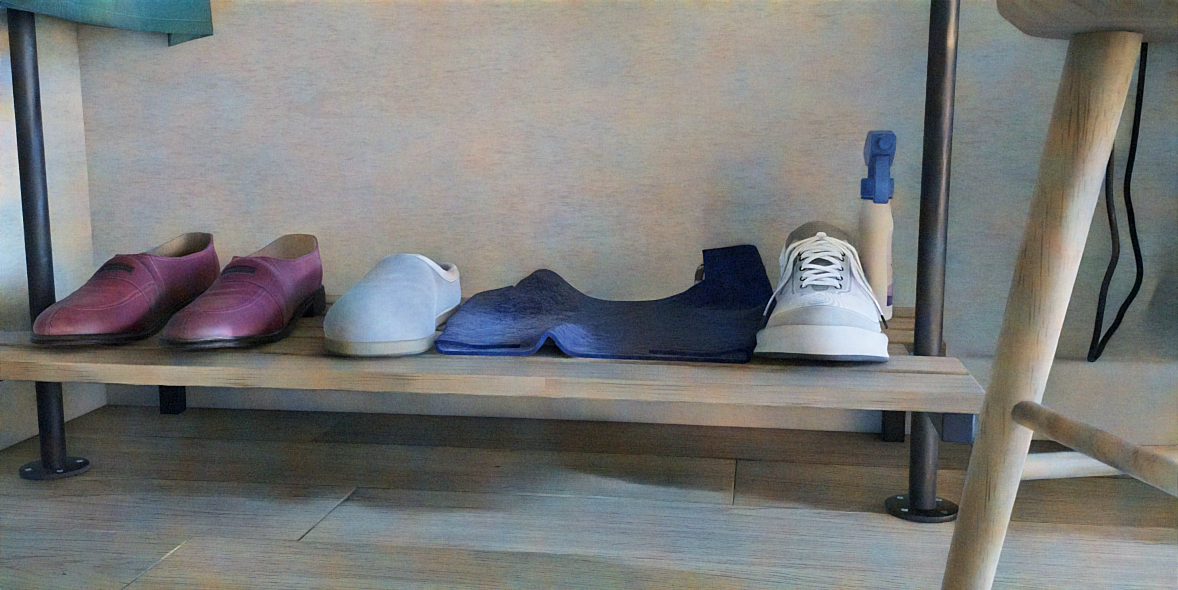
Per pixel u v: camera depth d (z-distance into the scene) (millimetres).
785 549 1009
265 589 928
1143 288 1324
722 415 1405
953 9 1026
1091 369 1333
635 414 1421
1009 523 1078
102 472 1235
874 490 1169
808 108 1349
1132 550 1012
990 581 717
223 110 1457
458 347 1061
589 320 1201
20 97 1170
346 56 1423
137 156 1483
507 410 1446
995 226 1338
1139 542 1031
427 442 1338
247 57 1442
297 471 1232
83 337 1063
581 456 1279
